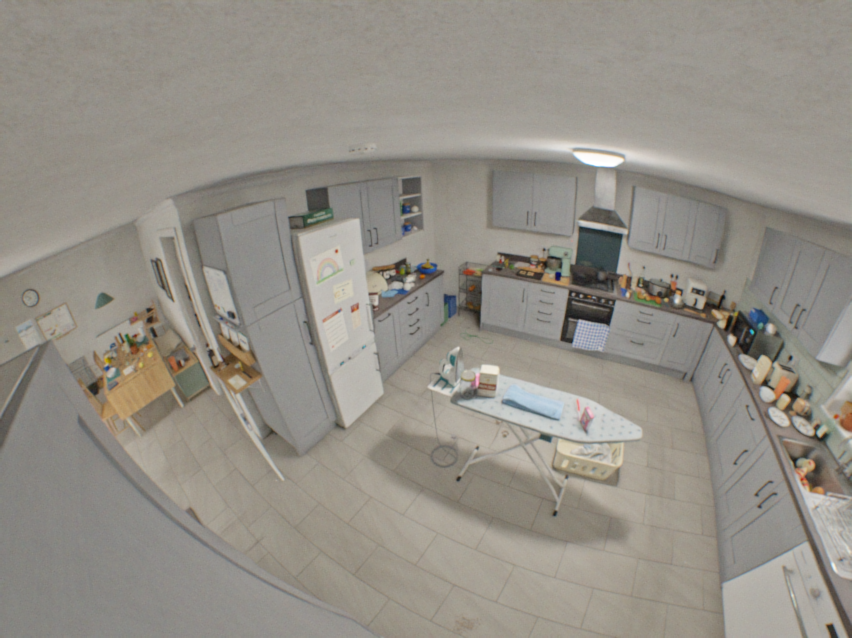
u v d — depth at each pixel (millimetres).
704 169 763
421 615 1196
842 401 692
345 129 684
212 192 1683
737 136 254
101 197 471
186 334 2947
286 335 1993
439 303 3971
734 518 999
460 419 2767
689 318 2485
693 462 1791
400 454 2427
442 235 4517
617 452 1965
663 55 136
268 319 1823
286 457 2354
